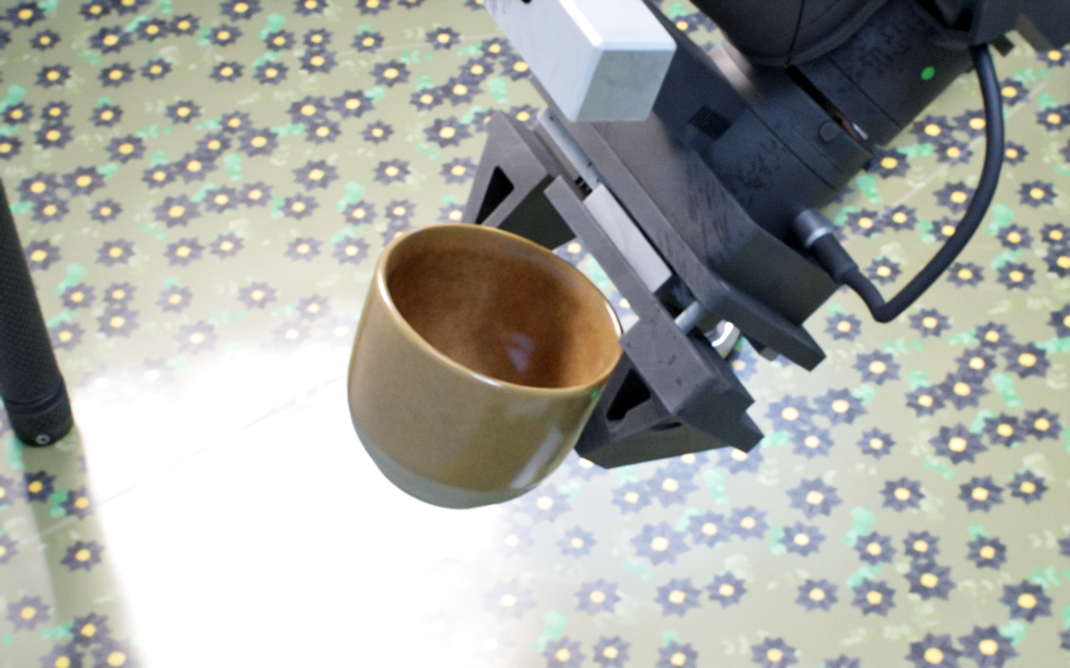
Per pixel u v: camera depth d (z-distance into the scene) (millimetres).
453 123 1103
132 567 938
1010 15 656
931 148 1075
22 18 1172
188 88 1130
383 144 1096
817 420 970
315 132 1104
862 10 657
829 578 916
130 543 946
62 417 977
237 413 989
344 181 1081
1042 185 1055
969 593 907
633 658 896
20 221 1074
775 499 943
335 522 947
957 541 924
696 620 906
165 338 1020
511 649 901
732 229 674
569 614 911
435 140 1096
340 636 910
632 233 690
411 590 923
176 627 917
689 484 951
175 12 1169
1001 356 988
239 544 942
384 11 1161
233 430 983
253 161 1093
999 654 888
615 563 926
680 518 939
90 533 950
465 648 903
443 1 1163
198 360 1011
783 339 699
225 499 958
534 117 1103
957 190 1055
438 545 937
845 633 898
